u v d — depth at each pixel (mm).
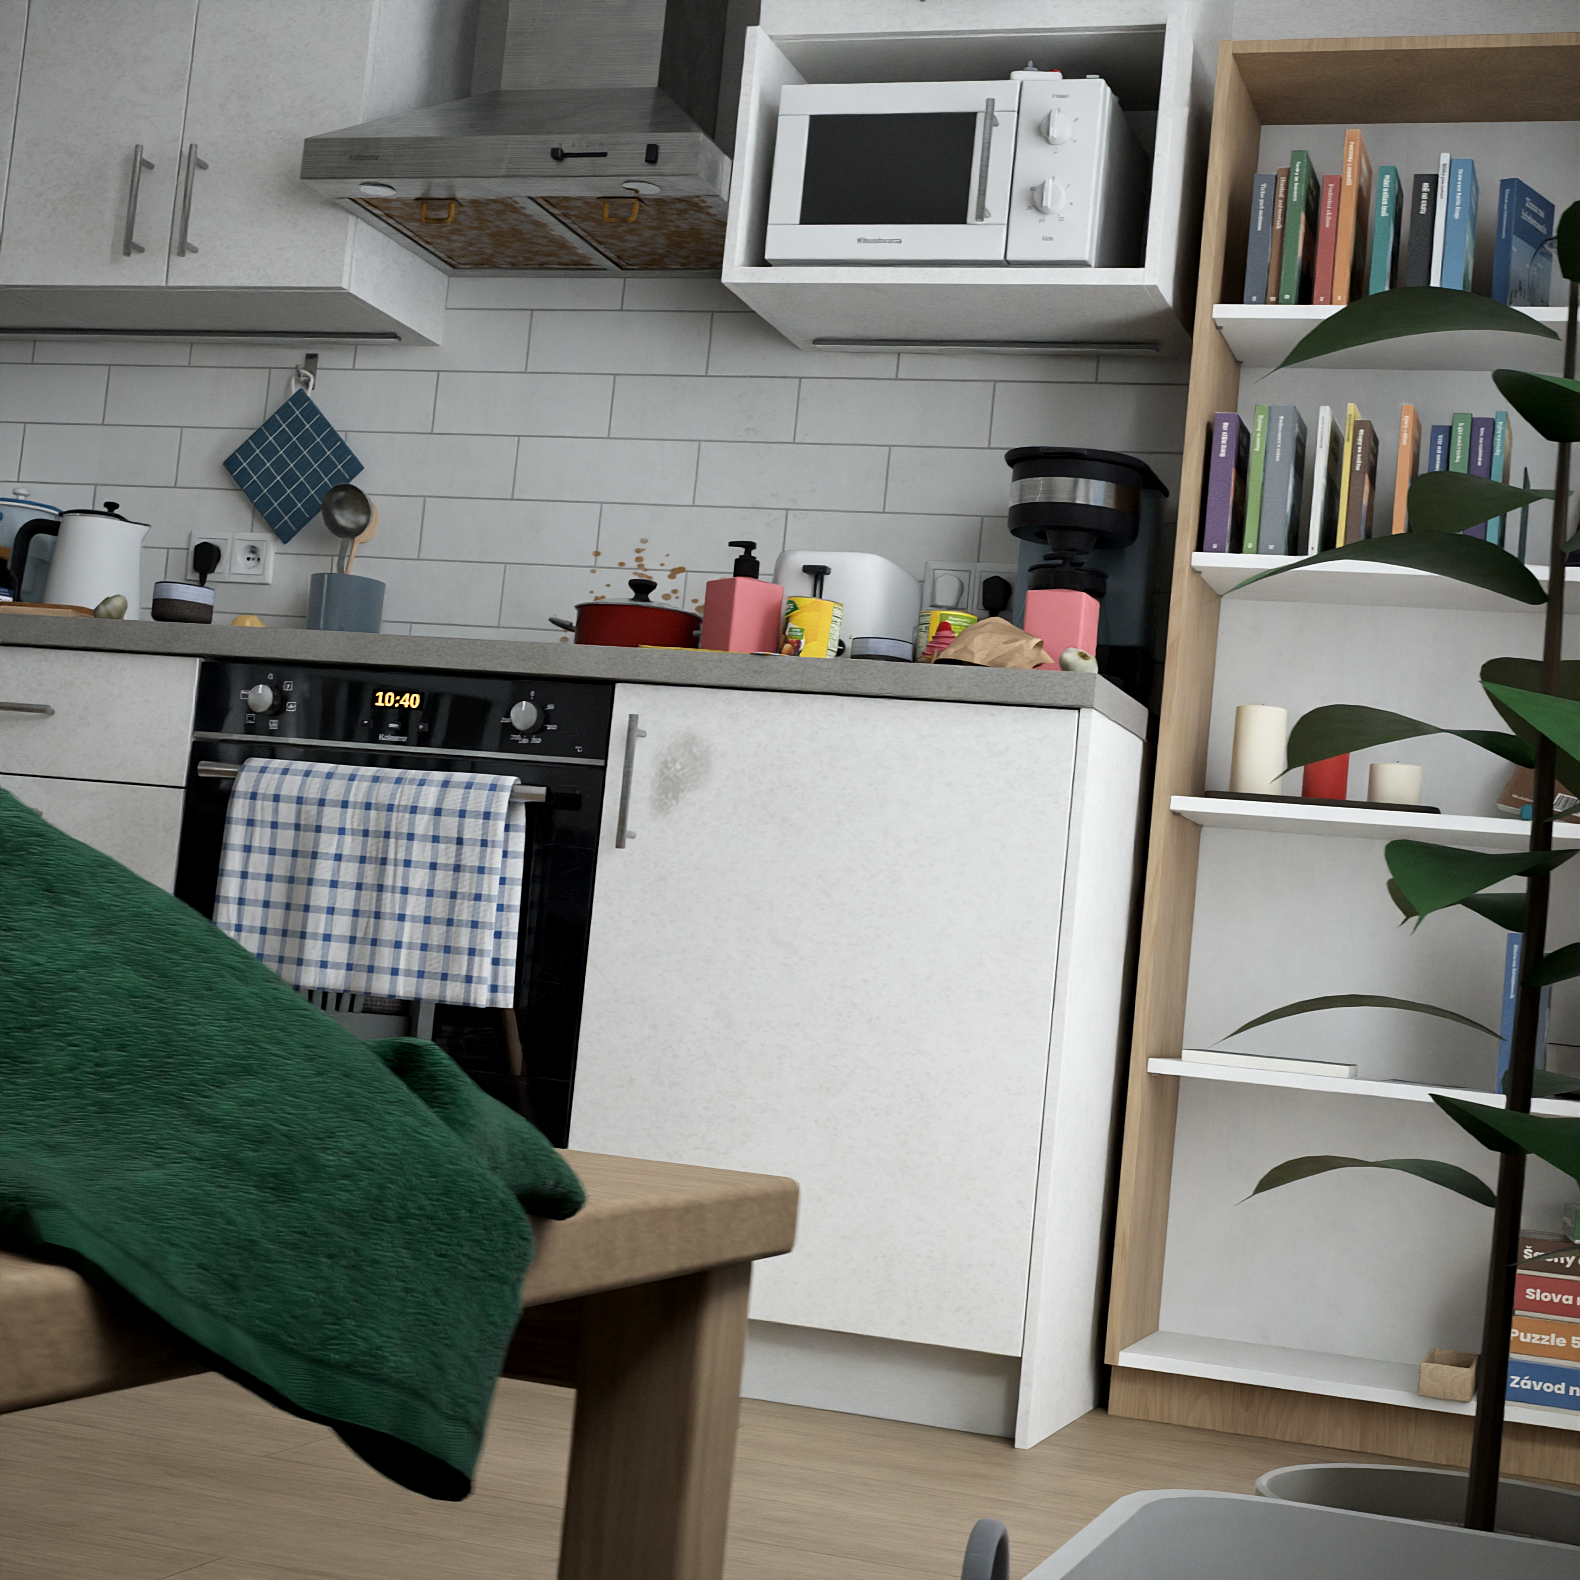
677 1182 743
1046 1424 3094
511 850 3268
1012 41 3514
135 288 3890
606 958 3233
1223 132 3396
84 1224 453
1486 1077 3438
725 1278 772
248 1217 486
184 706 3461
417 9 3913
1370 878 3512
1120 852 3281
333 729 3387
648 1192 701
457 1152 533
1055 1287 3089
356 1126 522
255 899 3312
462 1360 508
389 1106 531
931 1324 3056
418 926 3234
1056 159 3403
